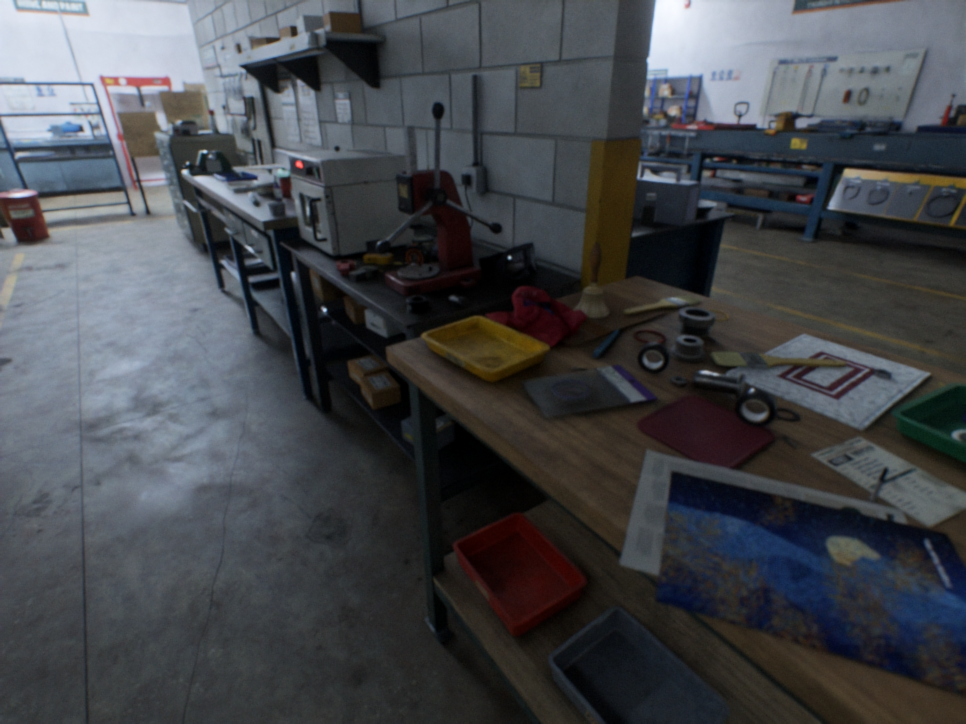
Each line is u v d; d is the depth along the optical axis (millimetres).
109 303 3746
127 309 3634
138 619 1448
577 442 742
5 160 7532
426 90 2078
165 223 6229
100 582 1562
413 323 1300
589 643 1109
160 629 1420
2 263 4717
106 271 4463
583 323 1124
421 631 1408
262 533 1733
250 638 1394
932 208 4252
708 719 981
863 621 483
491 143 1835
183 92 6499
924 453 712
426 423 1087
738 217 6250
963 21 8098
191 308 3640
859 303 3614
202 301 3767
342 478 1983
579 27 1398
